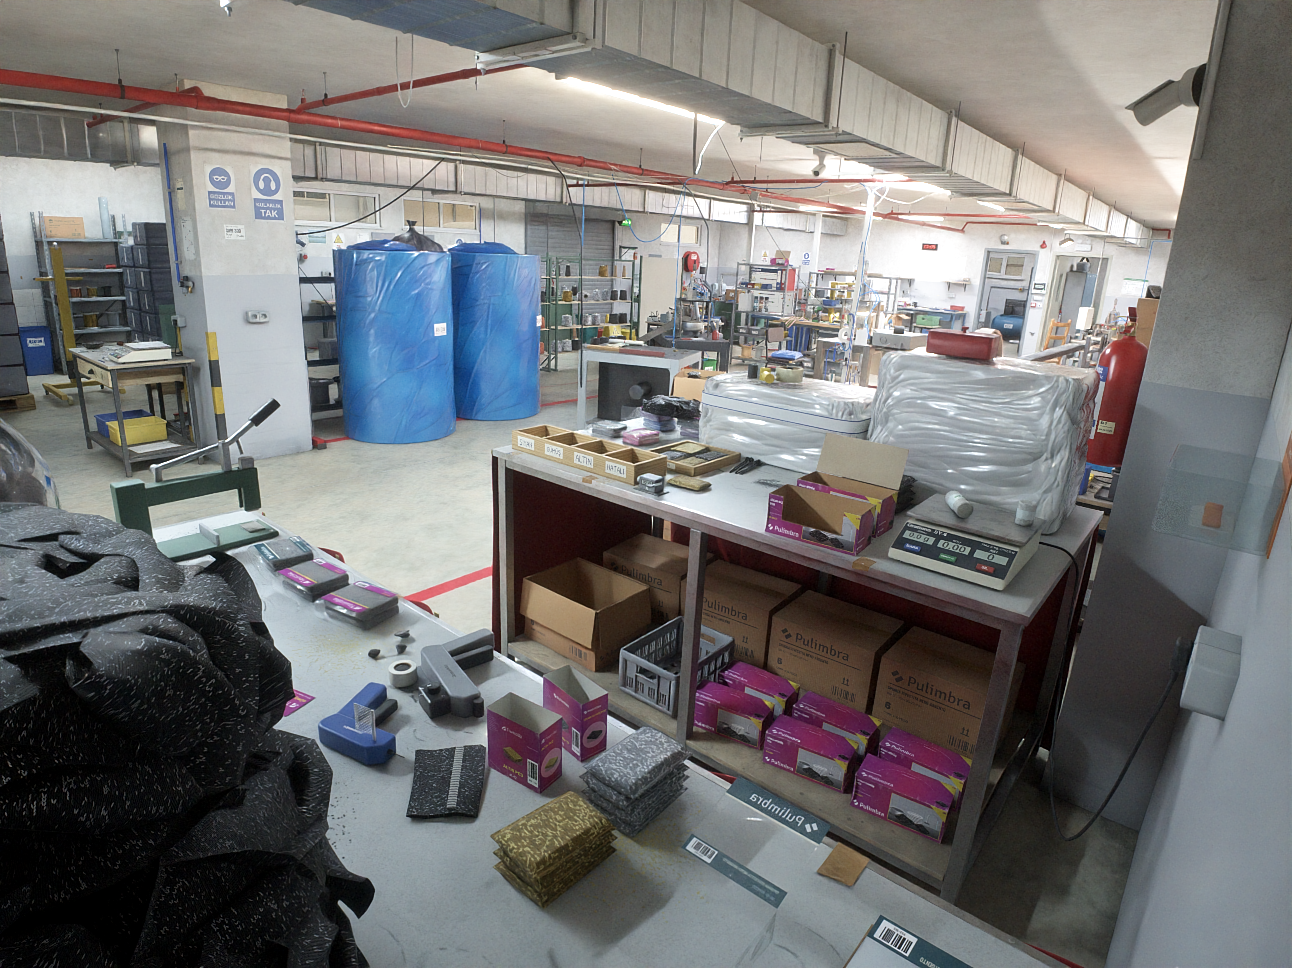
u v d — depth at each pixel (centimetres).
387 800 98.1
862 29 315.6
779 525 200.5
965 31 307.5
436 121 617.8
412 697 121.0
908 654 248.9
